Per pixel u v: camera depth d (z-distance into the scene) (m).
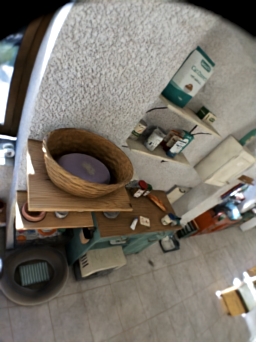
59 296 1.538
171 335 1.882
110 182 0.808
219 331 2.277
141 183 1.604
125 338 1.615
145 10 0.444
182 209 2.394
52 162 0.530
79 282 1.717
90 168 0.721
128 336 1.640
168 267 2.495
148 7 0.437
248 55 0.883
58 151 0.704
